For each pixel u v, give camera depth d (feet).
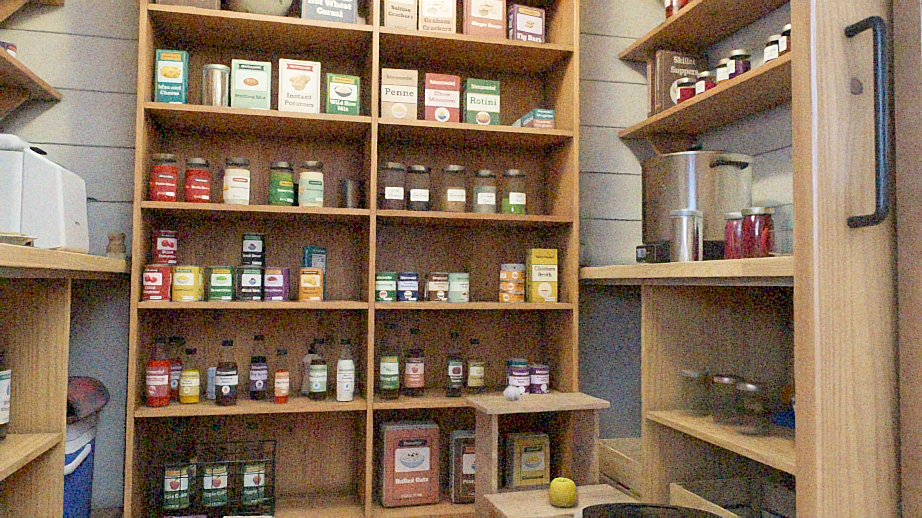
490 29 7.630
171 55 6.880
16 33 7.248
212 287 6.783
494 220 7.511
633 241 8.851
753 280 4.999
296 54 7.894
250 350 7.641
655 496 6.515
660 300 6.612
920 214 2.195
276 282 6.884
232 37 7.378
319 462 7.769
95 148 7.387
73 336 7.193
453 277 7.372
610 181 8.810
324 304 6.922
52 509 5.304
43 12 7.318
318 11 7.256
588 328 8.573
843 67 2.293
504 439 8.294
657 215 6.705
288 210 6.876
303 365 7.770
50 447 5.088
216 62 7.681
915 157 2.217
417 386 7.377
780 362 6.900
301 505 7.339
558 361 7.951
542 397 6.900
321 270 7.079
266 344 7.684
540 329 8.461
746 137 7.672
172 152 7.532
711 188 6.440
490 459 6.390
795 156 2.339
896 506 2.271
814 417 2.229
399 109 7.411
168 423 7.410
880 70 2.158
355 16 7.405
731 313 6.790
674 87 8.084
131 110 7.484
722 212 6.433
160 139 7.408
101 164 7.394
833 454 2.221
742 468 6.749
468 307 7.276
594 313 8.601
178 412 6.556
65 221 5.596
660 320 6.603
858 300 2.269
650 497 6.502
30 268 4.540
